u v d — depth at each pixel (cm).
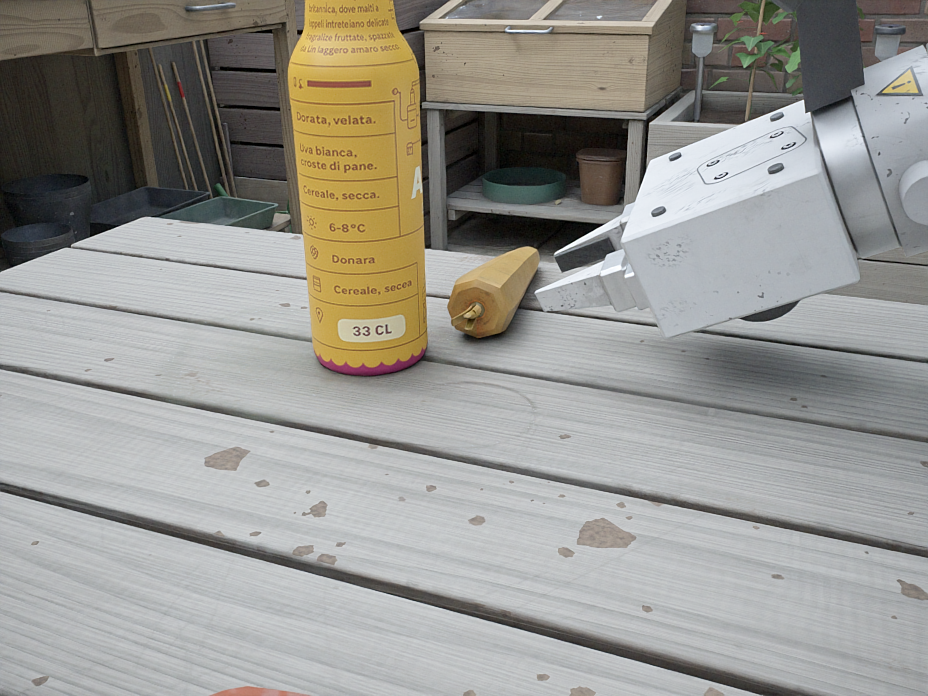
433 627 26.3
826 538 29.9
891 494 32.2
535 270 51.5
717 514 31.9
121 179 257.0
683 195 37.2
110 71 247.5
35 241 176.4
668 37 262.0
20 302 51.1
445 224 285.9
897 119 33.1
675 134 237.0
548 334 45.7
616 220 44.1
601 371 41.7
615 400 39.1
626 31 240.2
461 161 311.7
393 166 38.1
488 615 27.3
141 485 33.6
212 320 48.3
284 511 31.9
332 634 26.2
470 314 42.9
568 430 36.7
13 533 31.0
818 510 31.4
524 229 315.1
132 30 175.2
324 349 41.7
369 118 36.9
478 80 261.5
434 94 268.3
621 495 32.4
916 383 40.1
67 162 238.6
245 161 288.5
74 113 237.8
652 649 25.5
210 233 62.8
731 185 35.5
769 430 36.5
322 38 36.5
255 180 288.0
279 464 34.7
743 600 27.2
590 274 39.4
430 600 28.0
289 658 25.3
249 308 49.7
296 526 31.0
